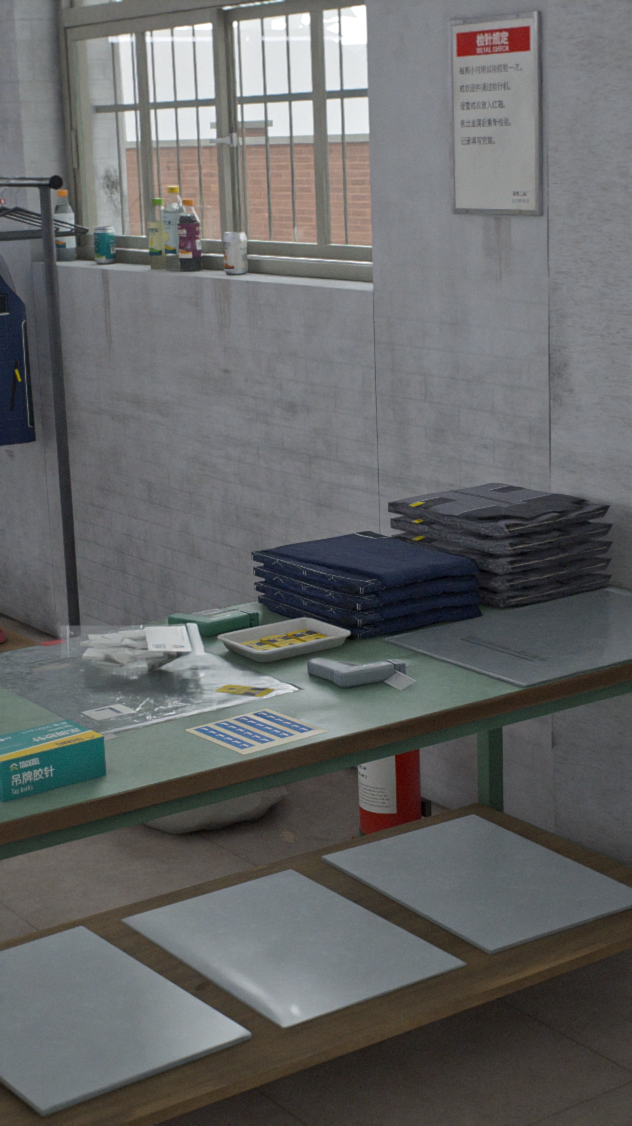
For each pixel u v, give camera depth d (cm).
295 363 486.4
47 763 263.6
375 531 468.5
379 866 368.4
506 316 413.8
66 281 585.9
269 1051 297.6
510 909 345.9
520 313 409.8
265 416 502.4
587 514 360.7
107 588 596.1
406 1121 317.5
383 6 432.4
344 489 476.9
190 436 537.3
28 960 331.4
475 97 409.6
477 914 344.3
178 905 354.4
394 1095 326.2
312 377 480.9
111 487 582.8
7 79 597.7
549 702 312.1
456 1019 353.0
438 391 438.3
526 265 405.6
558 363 384.2
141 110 562.2
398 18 428.6
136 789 263.7
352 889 359.7
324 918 346.1
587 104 365.2
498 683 306.9
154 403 551.7
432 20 418.7
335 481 479.7
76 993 317.9
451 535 363.1
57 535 620.3
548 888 354.7
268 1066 292.8
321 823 455.2
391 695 302.6
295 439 492.1
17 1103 284.3
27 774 261.9
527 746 431.8
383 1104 323.3
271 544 510.2
